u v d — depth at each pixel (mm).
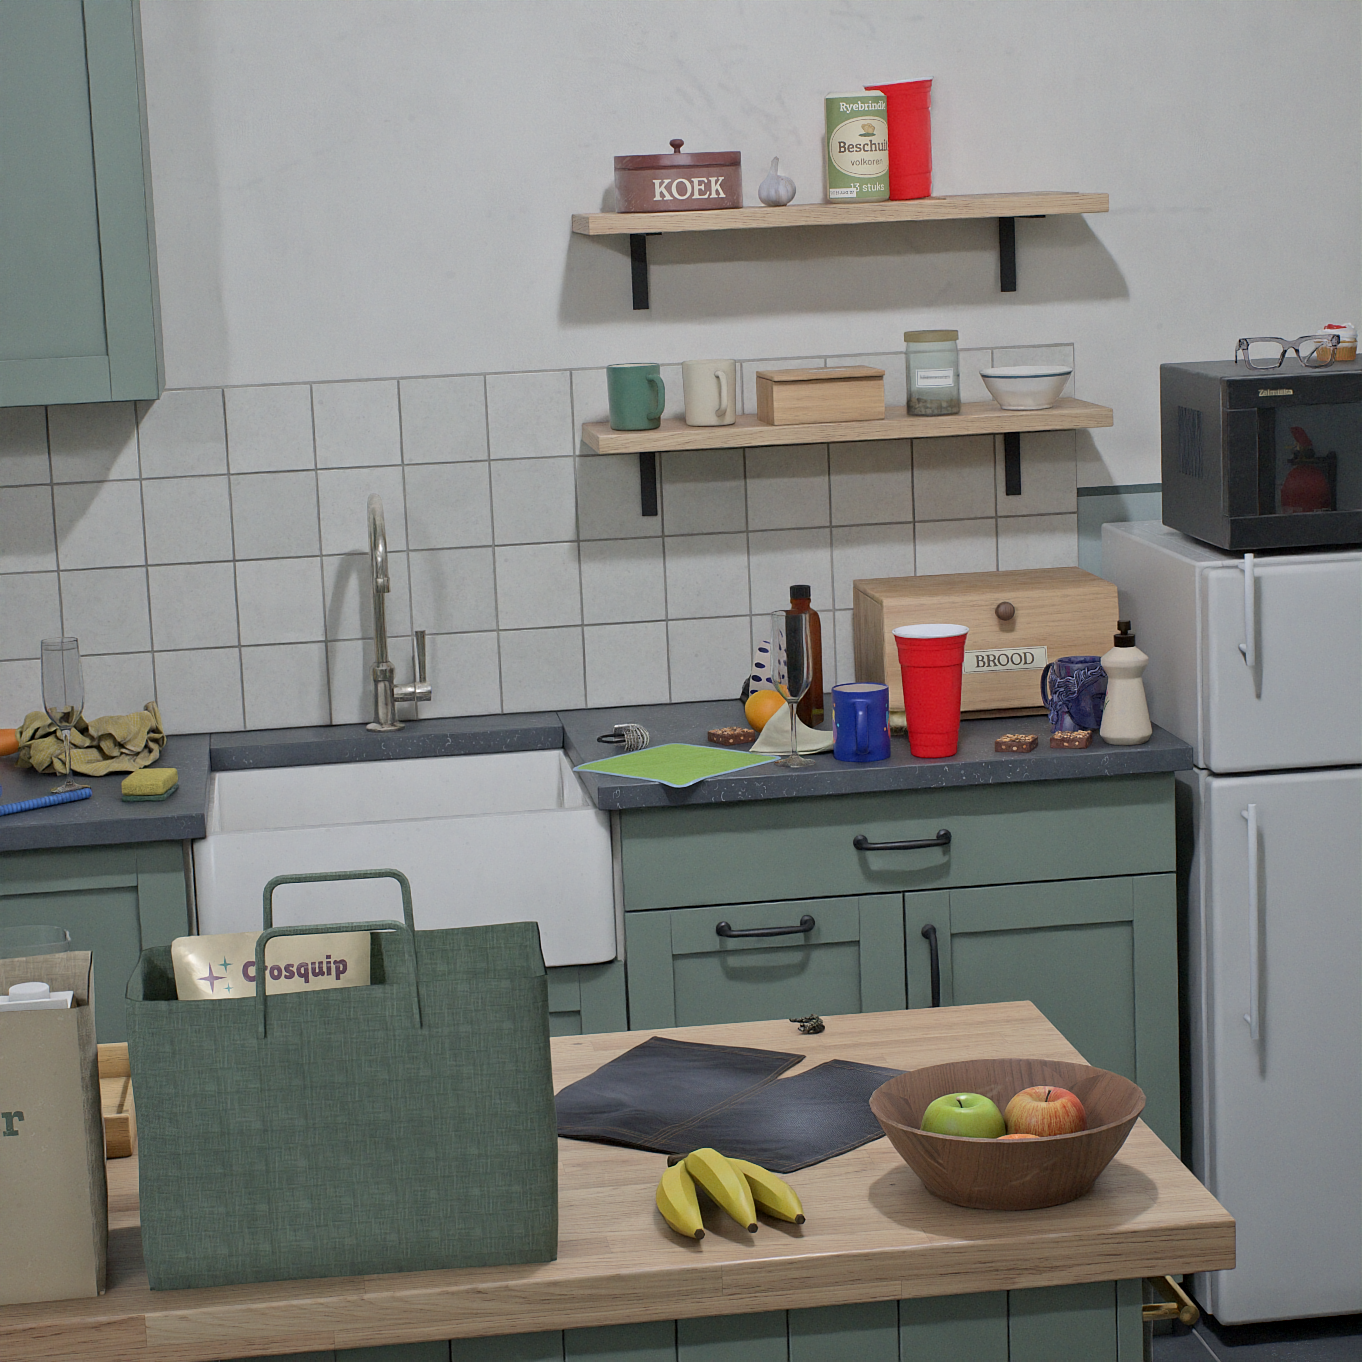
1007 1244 2559
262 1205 2515
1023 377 4696
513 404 4832
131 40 4348
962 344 4920
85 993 2654
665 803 4334
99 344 4414
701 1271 2527
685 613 4919
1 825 4222
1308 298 4984
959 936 4469
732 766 4409
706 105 4809
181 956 2638
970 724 4659
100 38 4342
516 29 4752
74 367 4407
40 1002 2576
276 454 4794
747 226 4595
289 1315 2487
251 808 4729
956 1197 2636
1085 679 4504
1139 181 4918
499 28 4749
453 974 2690
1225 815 4457
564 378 4836
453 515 4846
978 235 4897
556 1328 2519
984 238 4899
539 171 4790
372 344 4797
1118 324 4949
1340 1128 4555
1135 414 4975
